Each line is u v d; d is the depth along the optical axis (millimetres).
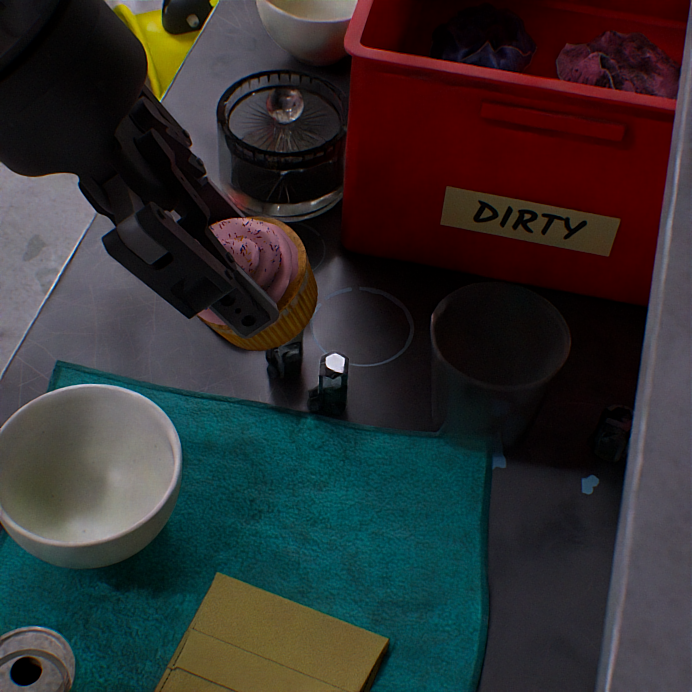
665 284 273
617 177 849
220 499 812
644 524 232
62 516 780
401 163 881
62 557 712
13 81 438
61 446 794
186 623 753
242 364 888
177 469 736
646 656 215
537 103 815
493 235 916
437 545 798
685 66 332
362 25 830
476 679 739
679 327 265
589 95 795
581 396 886
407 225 927
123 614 754
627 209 870
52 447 791
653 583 224
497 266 941
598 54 1095
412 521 809
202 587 769
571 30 1167
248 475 825
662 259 280
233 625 745
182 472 824
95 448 801
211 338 902
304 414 860
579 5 1186
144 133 516
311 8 1140
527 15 1179
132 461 798
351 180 905
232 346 899
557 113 815
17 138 456
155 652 739
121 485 796
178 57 1952
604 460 850
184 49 1958
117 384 868
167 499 723
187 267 479
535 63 1131
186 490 815
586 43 1130
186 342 899
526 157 852
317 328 914
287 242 564
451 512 814
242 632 742
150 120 514
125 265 468
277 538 795
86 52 449
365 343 907
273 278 550
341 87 1101
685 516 234
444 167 875
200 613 749
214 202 578
